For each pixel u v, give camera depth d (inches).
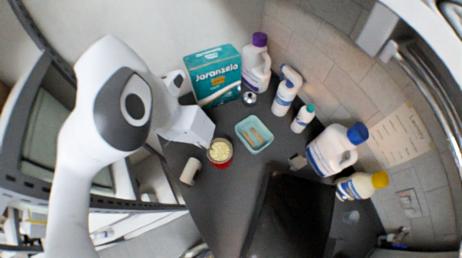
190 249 41.96
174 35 17.18
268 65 21.58
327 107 19.46
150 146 35.03
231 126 24.65
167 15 14.24
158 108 9.26
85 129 4.49
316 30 14.17
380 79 10.12
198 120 11.66
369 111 13.13
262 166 21.90
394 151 11.22
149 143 34.25
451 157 3.82
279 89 20.63
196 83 19.61
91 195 9.85
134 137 5.85
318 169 20.12
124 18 11.57
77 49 10.48
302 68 20.16
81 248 3.68
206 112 25.87
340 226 17.47
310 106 18.95
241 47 24.81
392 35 2.30
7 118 2.86
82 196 5.64
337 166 17.02
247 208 19.61
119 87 5.13
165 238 47.22
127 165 19.80
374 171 15.03
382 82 10.04
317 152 19.05
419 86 2.23
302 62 19.49
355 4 7.85
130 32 13.46
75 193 5.27
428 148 6.66
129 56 6.54
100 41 4.87
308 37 15.91
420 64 2.65
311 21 13.91
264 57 20.81
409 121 8.41
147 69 7.96
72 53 10.34
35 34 4.56
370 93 12.05
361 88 12.91
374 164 14.77
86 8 7.69
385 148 12.42
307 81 20.66
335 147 15.41
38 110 7.65
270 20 19.73
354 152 14.11
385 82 9.70
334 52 13.84
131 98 5.71
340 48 12.79
